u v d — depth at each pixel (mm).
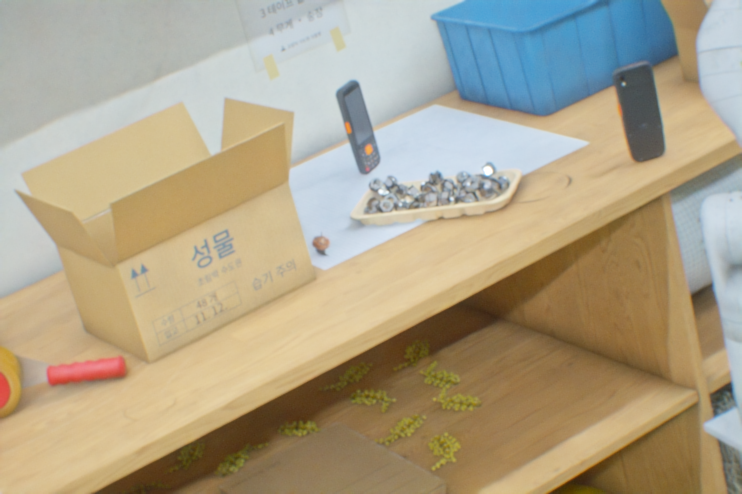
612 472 3192
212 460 3054
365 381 3191
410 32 3290
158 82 3027
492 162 2929
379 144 3159
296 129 3197
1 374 2443
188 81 3058
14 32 2864
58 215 2480
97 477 2257
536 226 2632
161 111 2755
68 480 2245
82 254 2544
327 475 2855
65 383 2485
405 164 3026
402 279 2575
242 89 3120
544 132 3001
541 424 2882
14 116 2894
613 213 2649
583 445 2784
